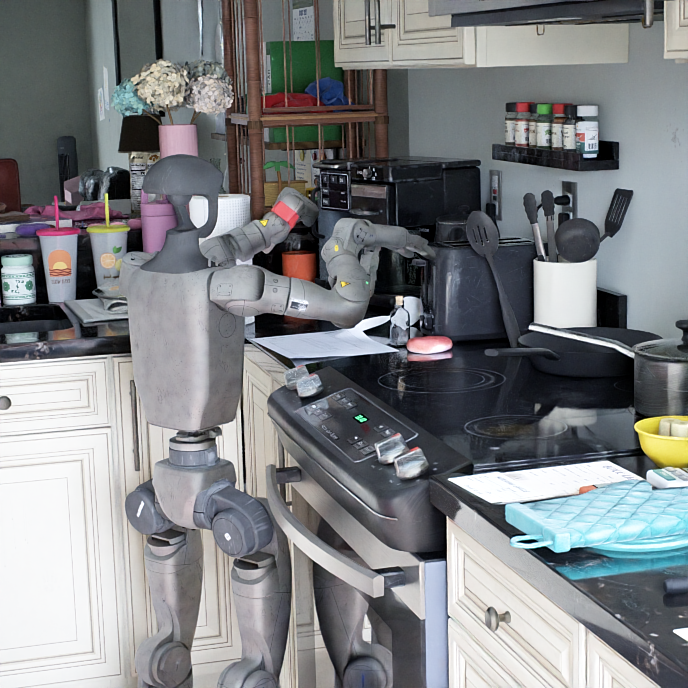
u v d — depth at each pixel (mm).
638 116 2882
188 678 2960
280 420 2654
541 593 1790
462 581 2078
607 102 3004
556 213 3282
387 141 4173
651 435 2058
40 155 11305
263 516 2720
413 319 3295
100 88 10650
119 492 3372
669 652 1448
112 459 3334
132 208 4309
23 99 11206
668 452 2053
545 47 2849
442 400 2529
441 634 2151
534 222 3012
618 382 2630
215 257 2682
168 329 2682
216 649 3474
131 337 2760
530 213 3012
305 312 2650
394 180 3430
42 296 3870
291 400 2695
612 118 2988
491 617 1887
